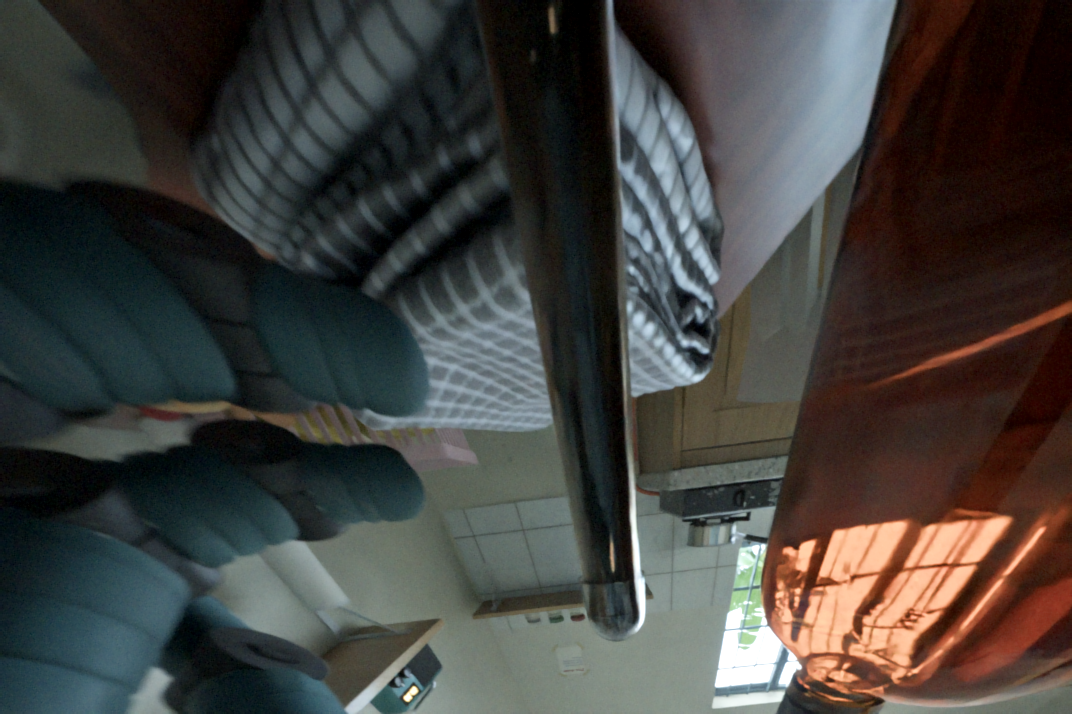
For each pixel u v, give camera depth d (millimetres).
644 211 103
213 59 85
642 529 1213
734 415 611
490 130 74
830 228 218
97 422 330
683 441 635
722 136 121
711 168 133
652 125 93
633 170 94
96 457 357
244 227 113
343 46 70
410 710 685
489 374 150
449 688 1042
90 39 79
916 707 2136
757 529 1239
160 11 76
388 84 74
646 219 105
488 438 998
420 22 65
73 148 68
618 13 85
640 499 1140
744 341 543
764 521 1219
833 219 214
